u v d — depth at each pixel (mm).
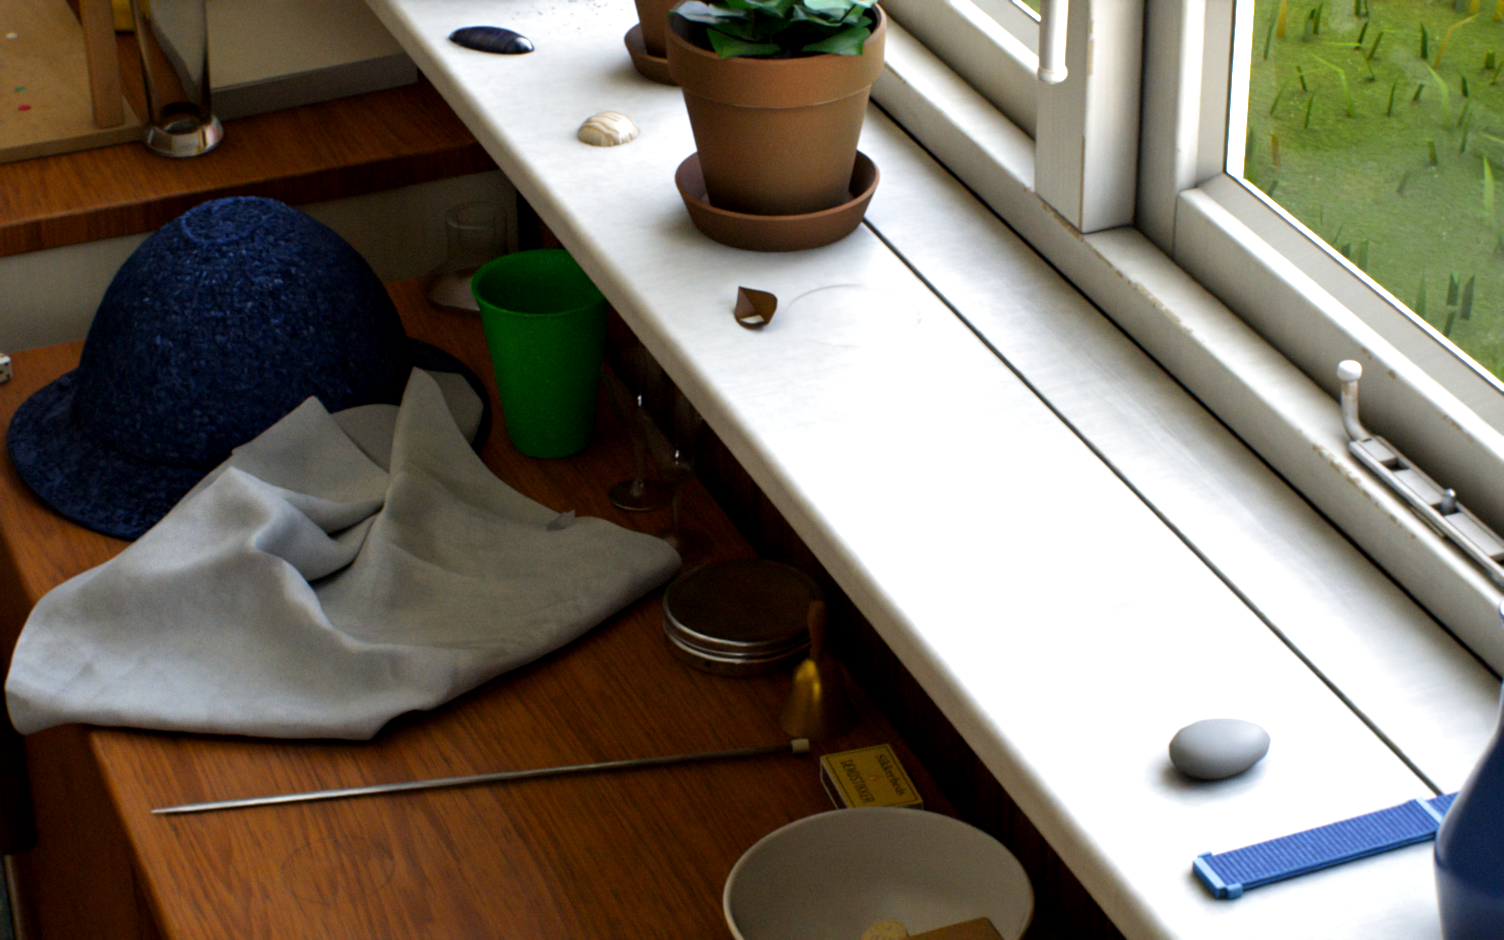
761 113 1658
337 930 1607
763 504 1934
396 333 1991
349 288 1955
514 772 1709
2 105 2273
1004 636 1391
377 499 1920
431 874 1644
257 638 1807
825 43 1657
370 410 1958
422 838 1670
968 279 1673
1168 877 1248
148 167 2213
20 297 2174
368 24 2358
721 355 1606
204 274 1921
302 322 1925
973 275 1676
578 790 1704
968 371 1590
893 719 1809
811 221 1687
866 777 1685
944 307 1648
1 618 2146
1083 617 1403
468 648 1777
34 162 2222
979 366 1594
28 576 1888
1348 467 1448
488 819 1683
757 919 1557
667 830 1674
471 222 2274
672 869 1646
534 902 1624
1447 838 1182
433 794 1702
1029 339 1617
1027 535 1460
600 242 1713
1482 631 1364
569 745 1739
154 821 1685
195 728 1741
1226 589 1422
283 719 1735
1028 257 1693
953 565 1439
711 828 1675
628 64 1910
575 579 1857
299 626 1783
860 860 1589
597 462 1992
